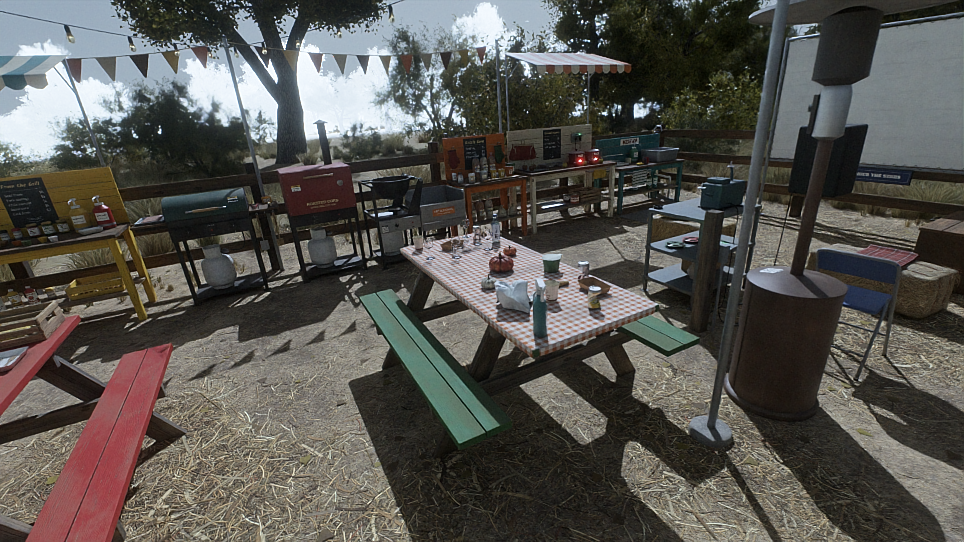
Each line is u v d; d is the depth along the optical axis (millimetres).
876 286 3388
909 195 5570
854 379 2590
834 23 1763
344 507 1964
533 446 2255
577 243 5552
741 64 32934
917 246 3720
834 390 2515
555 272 2538
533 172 5907
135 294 3998
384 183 4884
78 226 3893
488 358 2179
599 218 6708
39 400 2912
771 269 2358
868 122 4982
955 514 1727
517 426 2406
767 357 2252
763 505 1837
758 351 2284
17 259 3518
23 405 2865
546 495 1962
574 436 2305
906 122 4688
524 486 2017
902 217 5789
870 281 3418
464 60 5550
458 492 2007
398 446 2314
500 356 3106
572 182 10055
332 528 1864
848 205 6389
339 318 3870
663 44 18414
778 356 2213
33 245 3570
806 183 2998
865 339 3008
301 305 4200
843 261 2542
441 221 5263
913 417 2262
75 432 2570
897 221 5628
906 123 4690
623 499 1915
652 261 4759
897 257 3432
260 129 37071
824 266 2665
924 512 1747
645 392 2617
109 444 1801
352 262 5141
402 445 2319
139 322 4050
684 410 2442
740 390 2444
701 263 3077
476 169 5835
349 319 3838
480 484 2043
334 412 2618
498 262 2553
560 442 2270
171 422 2471
